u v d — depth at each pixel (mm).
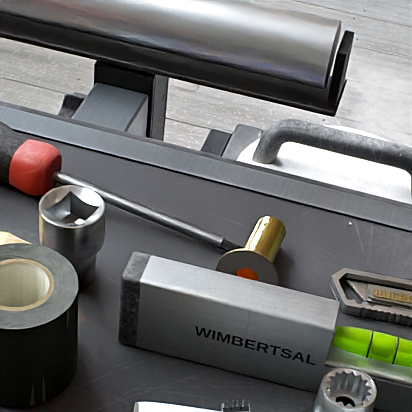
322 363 439
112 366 454
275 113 1993
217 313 437
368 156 1020
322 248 526
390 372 437
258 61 606
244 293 437
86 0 617
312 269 514
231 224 534
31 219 524
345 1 2364
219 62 618
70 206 483
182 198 547
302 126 1030
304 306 434
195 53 617
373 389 400
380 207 553
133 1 612
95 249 471
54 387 433
